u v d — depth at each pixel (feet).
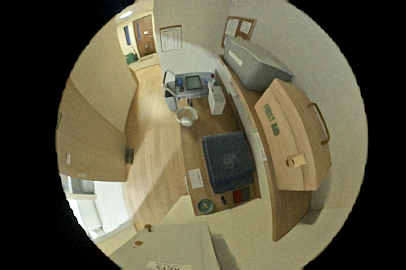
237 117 2.620
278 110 0.604
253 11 0.509
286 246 0.288
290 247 0.241
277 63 0.669
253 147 2.140
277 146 0.665
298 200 0.620
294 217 0.544
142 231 0.563
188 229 0.764
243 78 0.937
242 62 0.836
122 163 3.835
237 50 0.818
